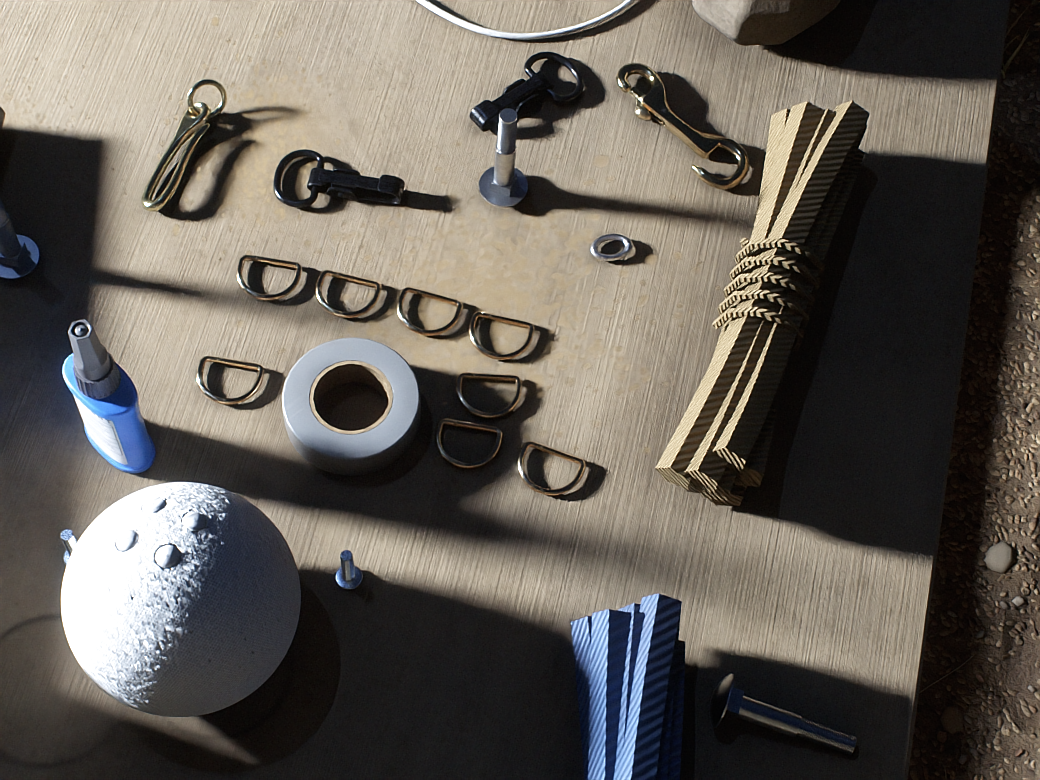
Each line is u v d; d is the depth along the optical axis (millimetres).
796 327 836
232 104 919
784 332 833
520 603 807
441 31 947
